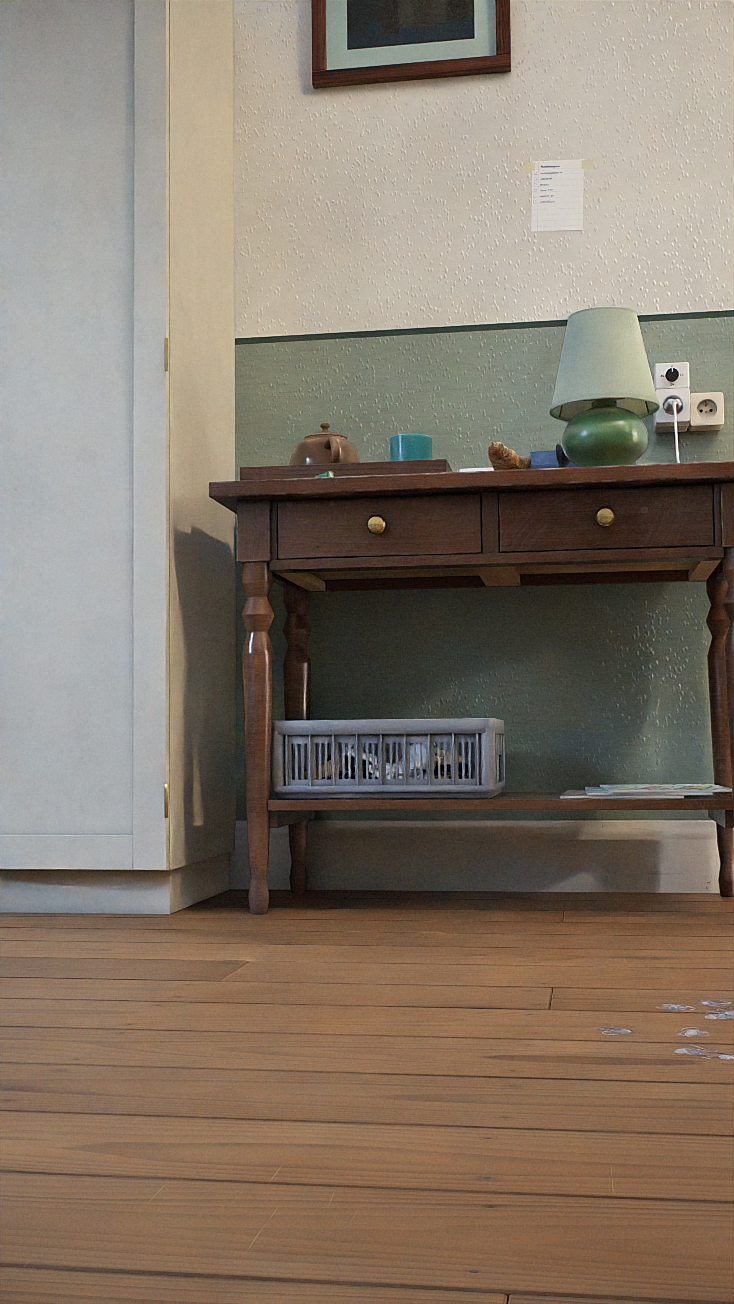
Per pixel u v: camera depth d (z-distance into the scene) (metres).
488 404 2.839
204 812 2.632
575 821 2.752
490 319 2.849
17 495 2.488
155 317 2.459
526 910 2.444
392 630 2.841
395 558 2.416
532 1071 1.257
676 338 2.786
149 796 2.405
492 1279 0.773
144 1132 1.071
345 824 2.824
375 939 2.104
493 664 2.803
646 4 2.839
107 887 2.457
